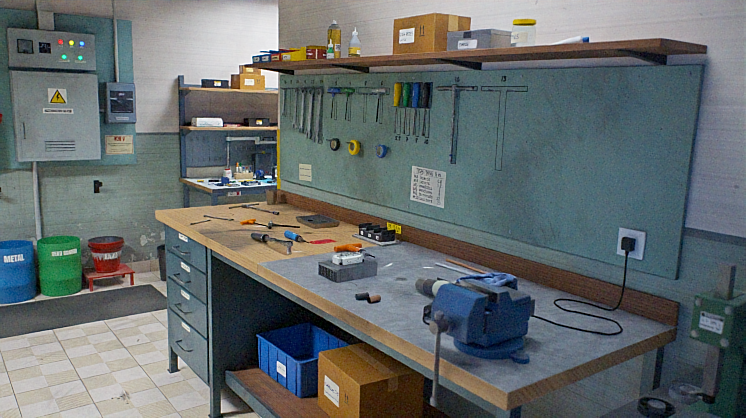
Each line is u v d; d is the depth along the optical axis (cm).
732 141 158.5
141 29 483.4
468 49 205.1
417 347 153.0
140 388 313.1
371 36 278.3
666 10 169.5
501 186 220.4
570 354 150.6
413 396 239.4
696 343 170.3
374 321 168.7
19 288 430.6
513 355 145.9
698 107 163.7
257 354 296.7
